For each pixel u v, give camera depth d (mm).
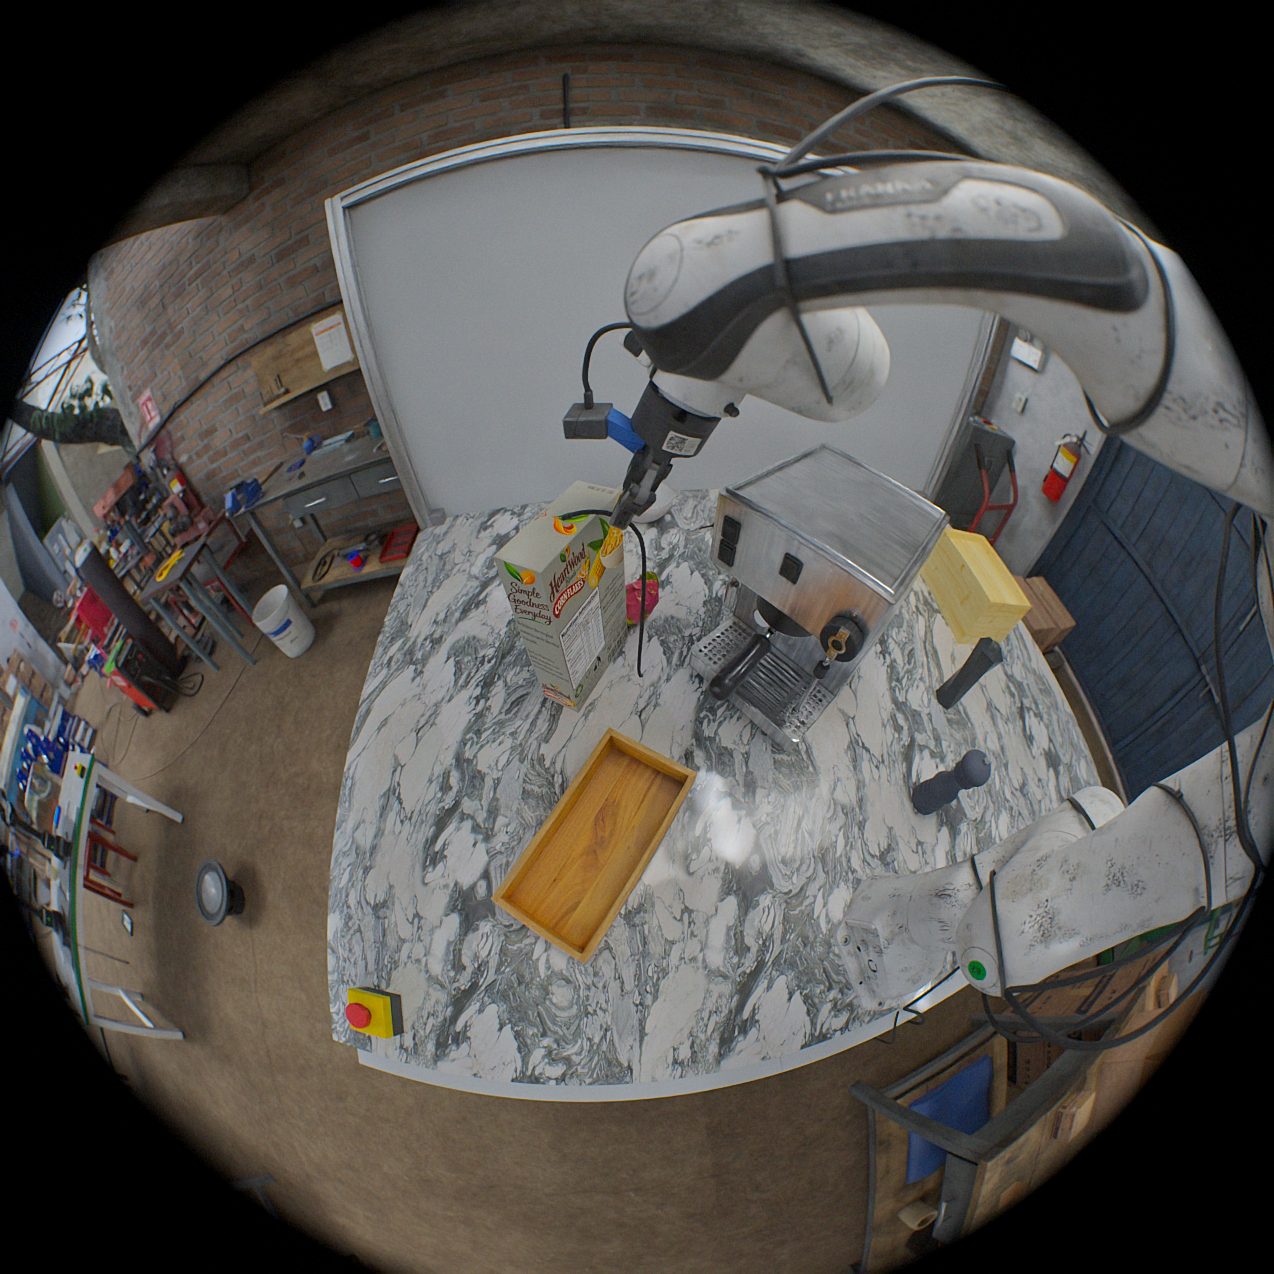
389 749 621
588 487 515
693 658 681
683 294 129
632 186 425
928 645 739
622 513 421
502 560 430
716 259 111
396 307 553
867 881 469
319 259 886
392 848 515
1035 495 1697
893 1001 343
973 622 681
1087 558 1413
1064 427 1246
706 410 285
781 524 402
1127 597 1104
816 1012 363
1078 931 96
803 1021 357
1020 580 1656
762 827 544
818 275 90
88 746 1128
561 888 488
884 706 656
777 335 138
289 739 1543
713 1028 367
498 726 653
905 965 320
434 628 788
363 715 661
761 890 487
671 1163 546
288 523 2119
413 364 677
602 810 558
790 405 206
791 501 432
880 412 877
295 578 1908
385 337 602
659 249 125
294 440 1671
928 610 802
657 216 487
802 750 616
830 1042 330
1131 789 993
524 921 424
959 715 632
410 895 473
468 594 846
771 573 447
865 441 959
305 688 1734
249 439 1520
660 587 843
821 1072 744
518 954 434
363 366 613
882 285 80
